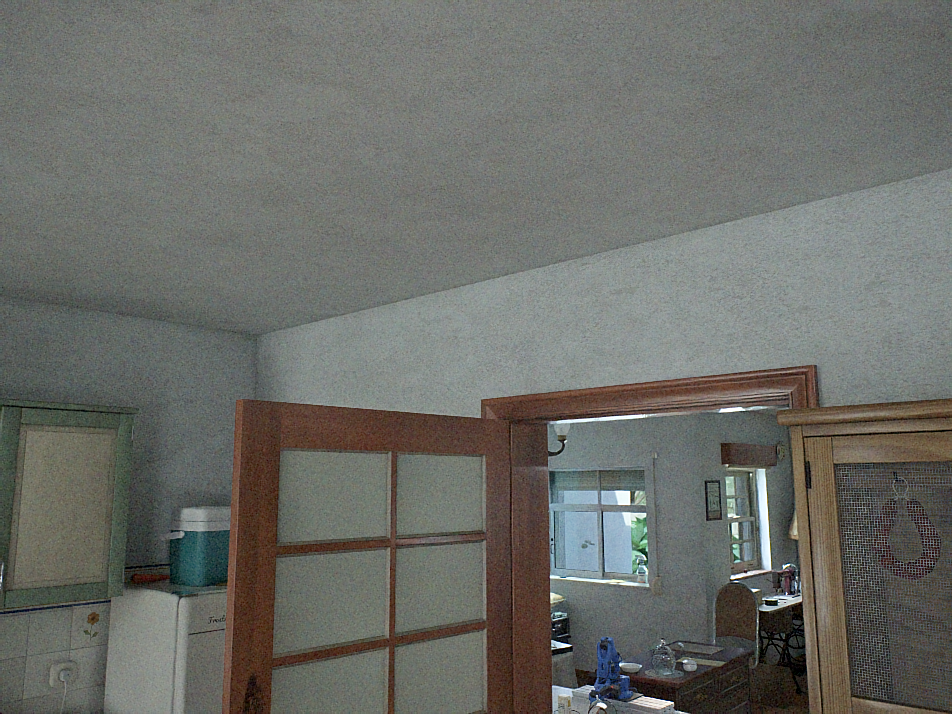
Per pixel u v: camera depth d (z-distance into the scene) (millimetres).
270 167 1747
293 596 1950
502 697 2396
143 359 3278
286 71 1343
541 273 2554
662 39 1252
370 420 2165
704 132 1584
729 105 1471
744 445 7258
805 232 1979
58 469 2680
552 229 2180
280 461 1968
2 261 2464
